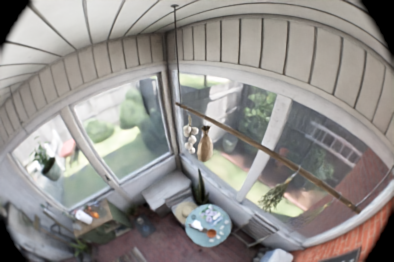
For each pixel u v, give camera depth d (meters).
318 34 0.228
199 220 1.327
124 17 0.372
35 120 0.453
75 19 0.161
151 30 0.808
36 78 0.326
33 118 0.411
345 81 0.223
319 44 0.254
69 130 0.838
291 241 0.783
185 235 1.649
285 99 0.563
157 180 2.144
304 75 0.401
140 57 1.006
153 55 1.085
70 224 0.976
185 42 0.897
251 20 0.445
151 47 1.022
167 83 1.419
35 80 0.323
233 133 0.479
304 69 0.386
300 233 0.722
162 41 1.064
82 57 0.614
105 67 0.821
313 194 1.825
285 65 0.464
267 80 0.600
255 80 0.661
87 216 1.010
